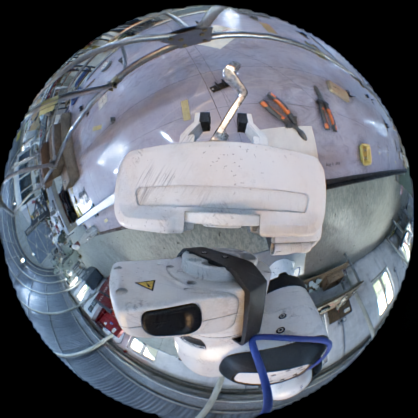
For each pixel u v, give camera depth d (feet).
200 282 0.243
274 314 0.309
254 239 4.986
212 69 0.766
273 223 0.289
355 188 2.831
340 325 1.928
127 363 2.414
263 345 0.185
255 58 0.564
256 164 0.299
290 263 2.021
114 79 0.395
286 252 0.321
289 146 1.060
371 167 0.635
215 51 0.584
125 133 1.278
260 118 0.997
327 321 2.869
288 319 0.247
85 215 1.423
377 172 0.570
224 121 0.360
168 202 0.328
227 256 0.318
